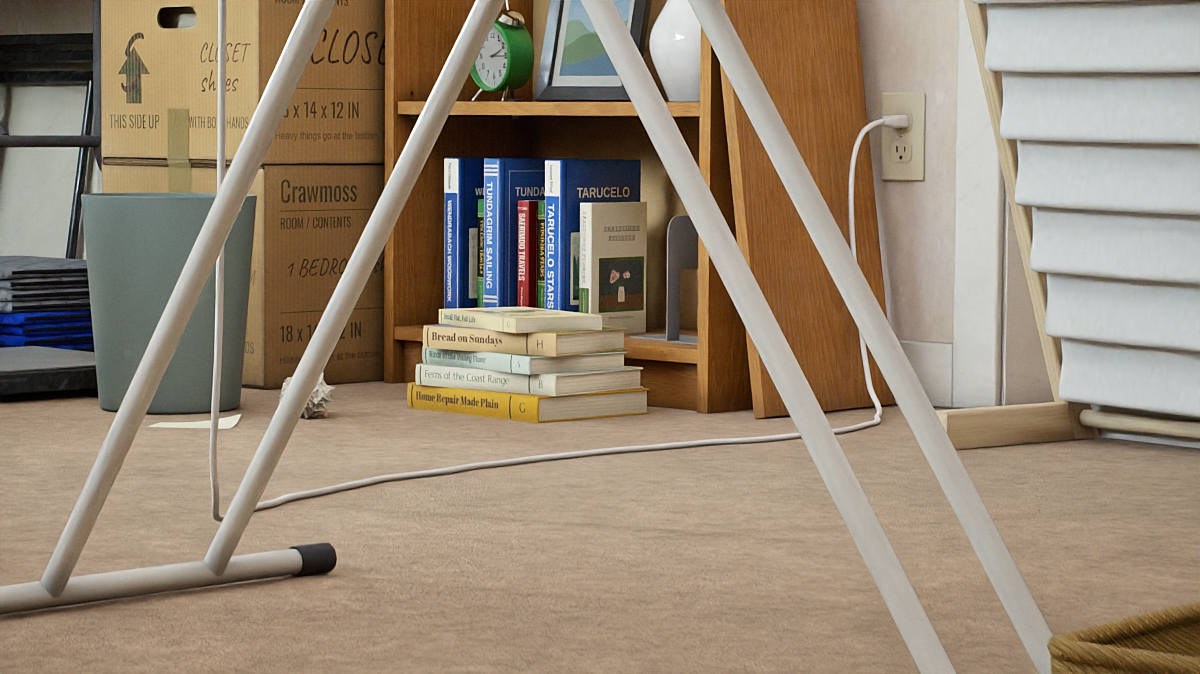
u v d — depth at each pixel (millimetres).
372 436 3541
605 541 2677
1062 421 3544
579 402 3756
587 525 2782
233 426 3634
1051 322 3499
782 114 3850
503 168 4149
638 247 4132
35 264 4686
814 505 2938
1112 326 3425
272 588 2398
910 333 3983
